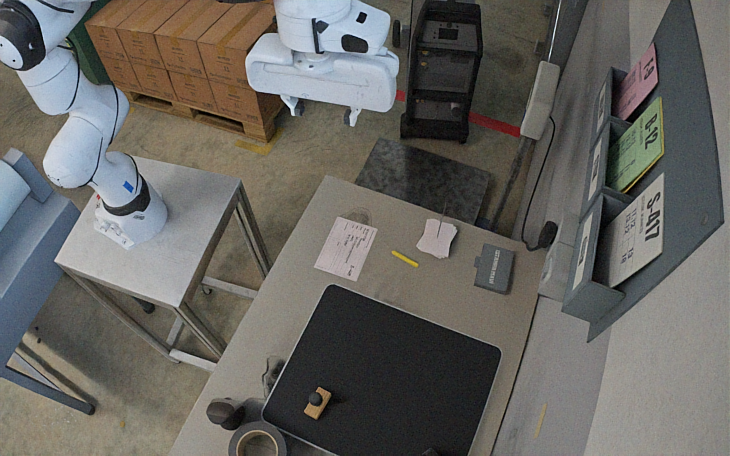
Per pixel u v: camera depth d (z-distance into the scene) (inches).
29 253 48.80
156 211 44.13
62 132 32.04
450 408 34.80
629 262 18.73
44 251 50.96
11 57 21.40
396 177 89.73
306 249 43.00
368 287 40.78
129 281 42.17
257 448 33.80
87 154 32.77
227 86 89.08
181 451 33.60
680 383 11.70
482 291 40.13
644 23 27.95
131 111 108.75
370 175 90.19
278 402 35.56
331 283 40.92
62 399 61.79
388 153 92.98
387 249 42.70
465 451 32.94
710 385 10.08
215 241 45.71
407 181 89.14
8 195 45.35
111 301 53.59
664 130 19.56
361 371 36.72
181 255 43.50
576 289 20.84
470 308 39.35
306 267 42.02
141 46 89.05
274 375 36.89
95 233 45.24
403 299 40.06
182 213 46.08
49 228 50.79
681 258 14.33
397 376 36.38
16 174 45.90
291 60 21.73
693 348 11.70
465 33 75.03
